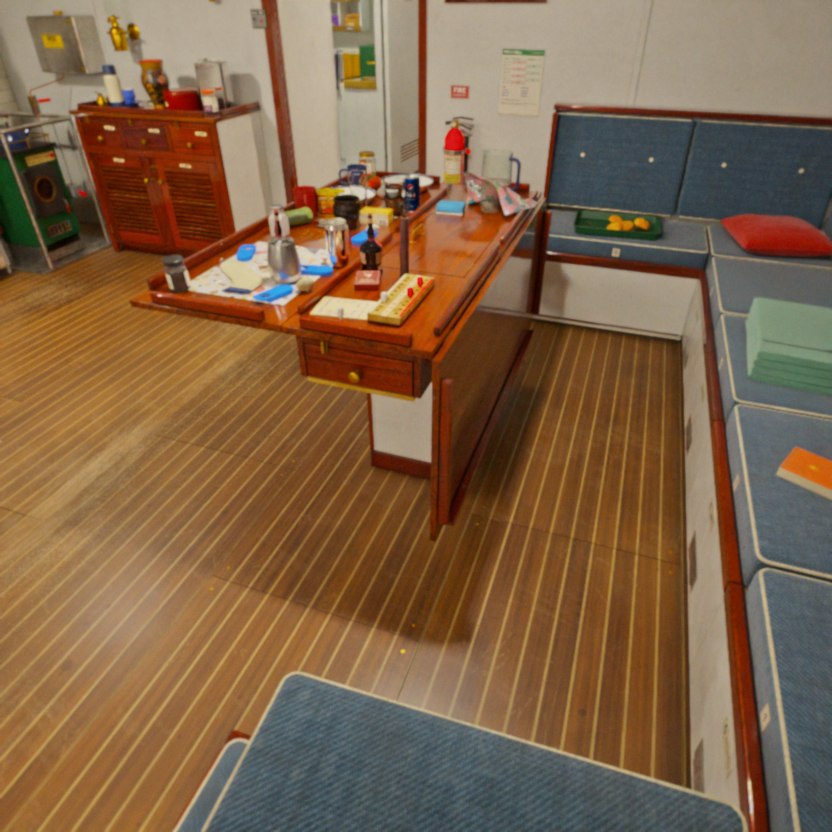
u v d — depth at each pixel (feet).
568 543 5.923
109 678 4.744
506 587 5.481
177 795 4.040
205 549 5.868
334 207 6.308
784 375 5.478
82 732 4.390
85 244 13.167
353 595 5.411
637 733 4.379
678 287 8.831
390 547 5.886
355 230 6.444
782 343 5.538
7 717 4.480
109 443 7.280
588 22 8.959
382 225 6.584
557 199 10.181
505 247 6.088
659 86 9.101
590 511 6.293
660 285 8.905
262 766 2.483
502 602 5.344
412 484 6.652
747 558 4.012
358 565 5.699
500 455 7.072
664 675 4.757
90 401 8.047
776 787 2.832
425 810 2.346
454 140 10.192
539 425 7.568
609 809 2.349
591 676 4.754
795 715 2.983
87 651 4.943
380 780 2.438
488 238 6.215
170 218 11.860
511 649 4.956
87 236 13.618
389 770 2.471
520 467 6.889
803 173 8.841
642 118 9.237
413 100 17.436
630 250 8.853
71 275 11.773
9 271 11.876
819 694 3.073
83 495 6.512
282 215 6.170
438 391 4.387
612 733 4.380
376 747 2.549
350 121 16.952
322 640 5.030
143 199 11.852
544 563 5.713
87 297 10.888
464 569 5.656
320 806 2.357
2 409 7.894
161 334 9.663
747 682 3.381
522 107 9.905
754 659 3.486
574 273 9.253
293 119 12.271
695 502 5.674
